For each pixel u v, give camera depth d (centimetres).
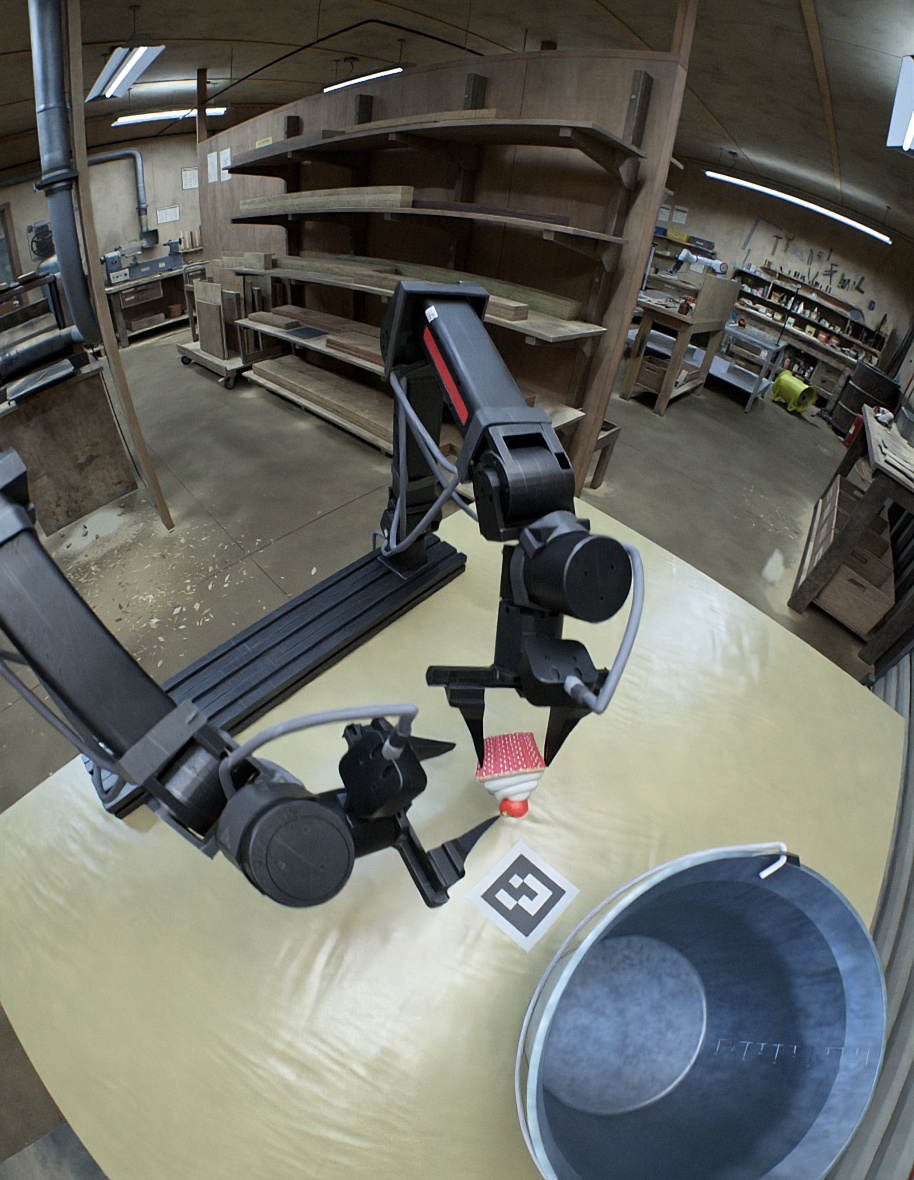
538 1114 17.2
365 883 46.3
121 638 148.3
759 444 335.8
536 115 117.2
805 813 54.2
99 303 111.1
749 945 33.4
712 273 520.5
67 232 86.0
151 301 423.3
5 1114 34.4
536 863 49.5
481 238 170.0
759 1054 25.9
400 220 144.9
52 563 20.7
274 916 42.2
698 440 315.3
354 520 205.3
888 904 70.1
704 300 264.6
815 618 192.7
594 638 74.3
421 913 44.6
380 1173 23.2
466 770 57.2
